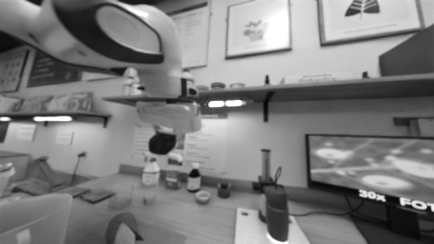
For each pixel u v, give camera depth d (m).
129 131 0.820
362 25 0.531
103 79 0.970
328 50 0.568
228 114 0.650
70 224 0.345
